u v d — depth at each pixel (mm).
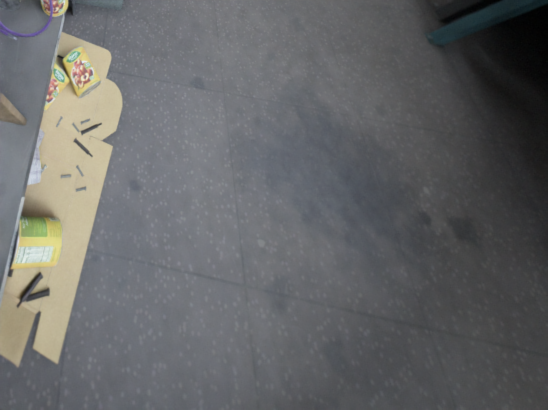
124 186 575
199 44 749
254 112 660
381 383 445
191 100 671
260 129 641
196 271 509
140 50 735
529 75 728
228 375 445
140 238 532
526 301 500
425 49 760
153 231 538
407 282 509
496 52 761
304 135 636
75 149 606
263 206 564
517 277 517
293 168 601
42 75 543
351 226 551
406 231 549
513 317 489
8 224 421
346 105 675
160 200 564
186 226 544
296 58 736
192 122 645
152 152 610
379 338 471
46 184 570
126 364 448
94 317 475
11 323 445
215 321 477
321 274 512
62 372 442
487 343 472
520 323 485
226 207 561
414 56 748
